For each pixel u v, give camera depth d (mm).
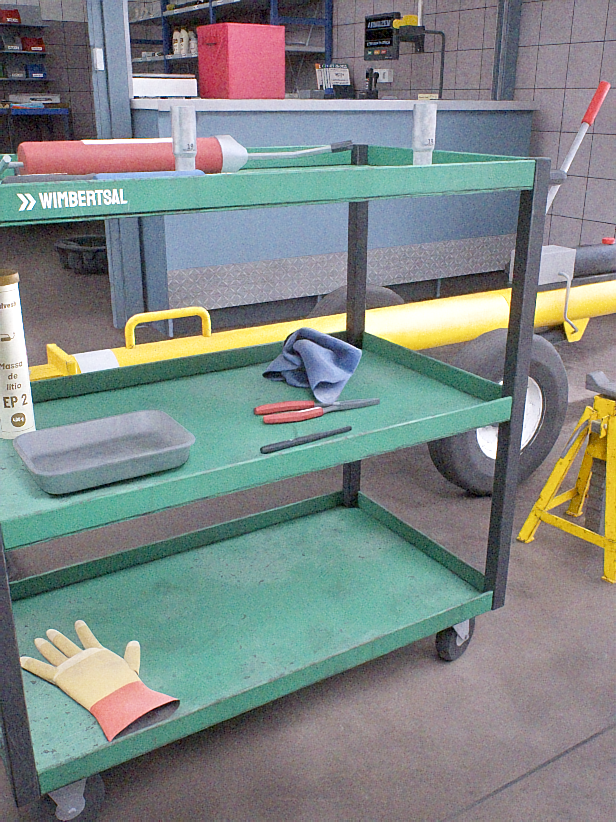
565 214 4097
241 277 3443
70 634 1291
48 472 953
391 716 1310
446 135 3789
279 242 3493
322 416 1244
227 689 1173
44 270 4663
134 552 1473
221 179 873
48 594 1395
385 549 1540
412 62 4848
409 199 3788
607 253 2434
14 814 1128
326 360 1355
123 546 1802
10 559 1673
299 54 5841
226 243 3362
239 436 1169
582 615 1570
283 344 1428
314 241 3584
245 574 1457
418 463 2220
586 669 1421
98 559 1438
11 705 931
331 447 1068
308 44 5723
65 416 1238
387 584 1429
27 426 1162
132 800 1151
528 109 3960
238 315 3542
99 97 3162
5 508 961
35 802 1053
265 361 1497
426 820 1122
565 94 3964
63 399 1308
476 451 1937
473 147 3895
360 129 3535
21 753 957
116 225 3350
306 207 3511
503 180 1085
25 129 7602
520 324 1187
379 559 1506
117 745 1032
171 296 3301
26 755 962
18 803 977
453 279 4138
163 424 1131
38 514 879
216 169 1183
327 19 5406
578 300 2395
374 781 1185
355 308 1545
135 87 3295
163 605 1366
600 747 1250
